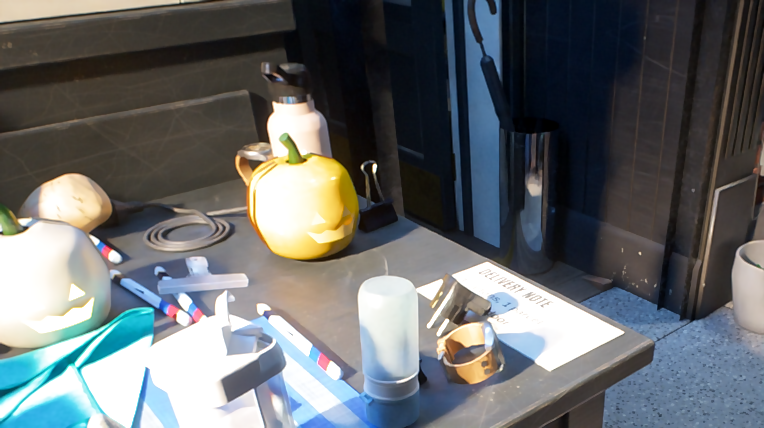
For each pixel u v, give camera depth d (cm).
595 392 67.6
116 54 90.1
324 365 65.3
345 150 316.3
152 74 95.3
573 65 229.0
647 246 236.4
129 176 97.8
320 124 89.1
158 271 80.0
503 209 249.6
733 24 186.0
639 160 225.7
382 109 129.1
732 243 227.9
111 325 69.2
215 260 84.4
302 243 80.6
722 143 203.2
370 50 122.7
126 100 94.6
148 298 75.5
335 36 126.5
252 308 75.6
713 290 233.0
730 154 206.7
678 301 235.8
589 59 223.6
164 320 73.5
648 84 212.0
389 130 131.9
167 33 92.7
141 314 69.3
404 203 300.2
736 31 186.4
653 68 208.6
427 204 288.6
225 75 101.5
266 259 84.7
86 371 65.5
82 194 83.4
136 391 62.7
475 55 243.2
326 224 80.1
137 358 67.1
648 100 214.3
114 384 63.8
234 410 47.2
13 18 83.3
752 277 217.0
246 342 48.7
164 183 101.2
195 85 99.4
